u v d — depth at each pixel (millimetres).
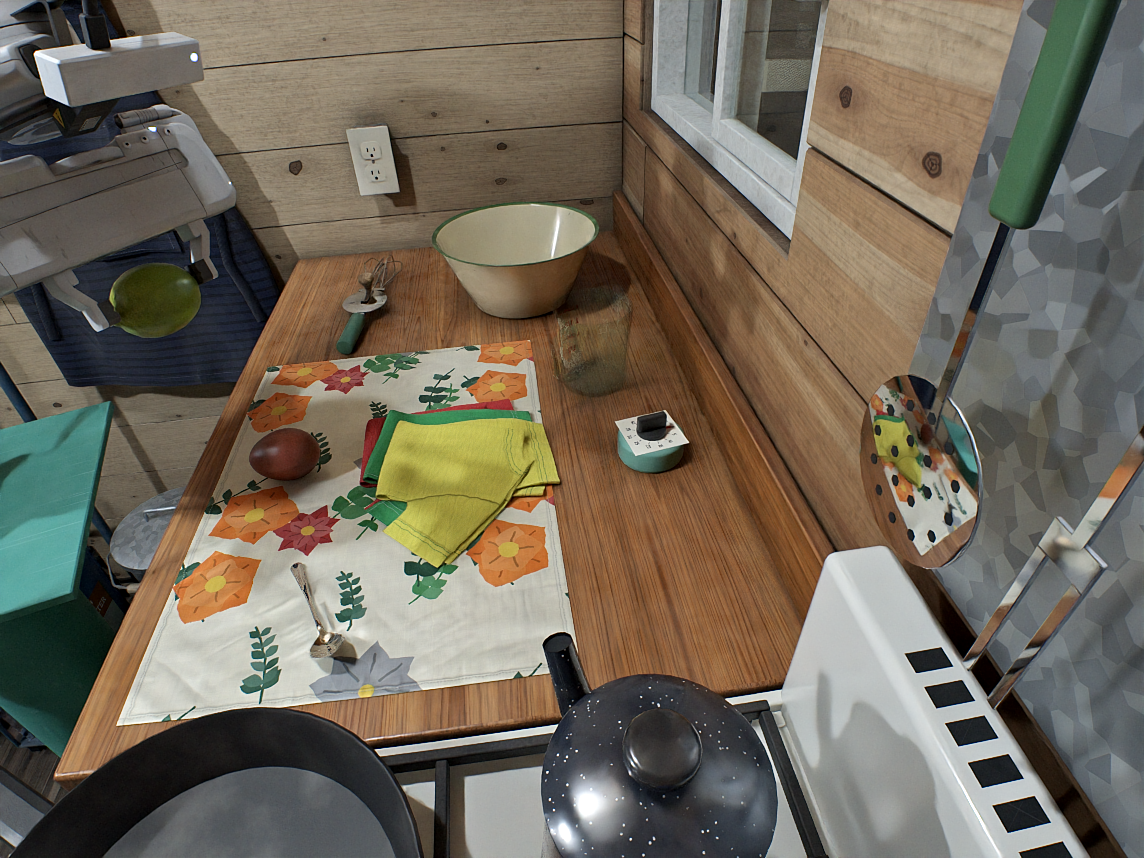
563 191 1221
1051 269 266
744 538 635
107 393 1346
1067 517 272
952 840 288
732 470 703
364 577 612
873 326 434
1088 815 286
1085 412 257
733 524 650
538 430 769
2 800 370
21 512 652
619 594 588
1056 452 274
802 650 447
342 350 933
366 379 881
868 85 402
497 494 682
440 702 510
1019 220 204
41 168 406
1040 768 316
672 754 242
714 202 725
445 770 448
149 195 470
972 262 314
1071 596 200
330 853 388
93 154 427
